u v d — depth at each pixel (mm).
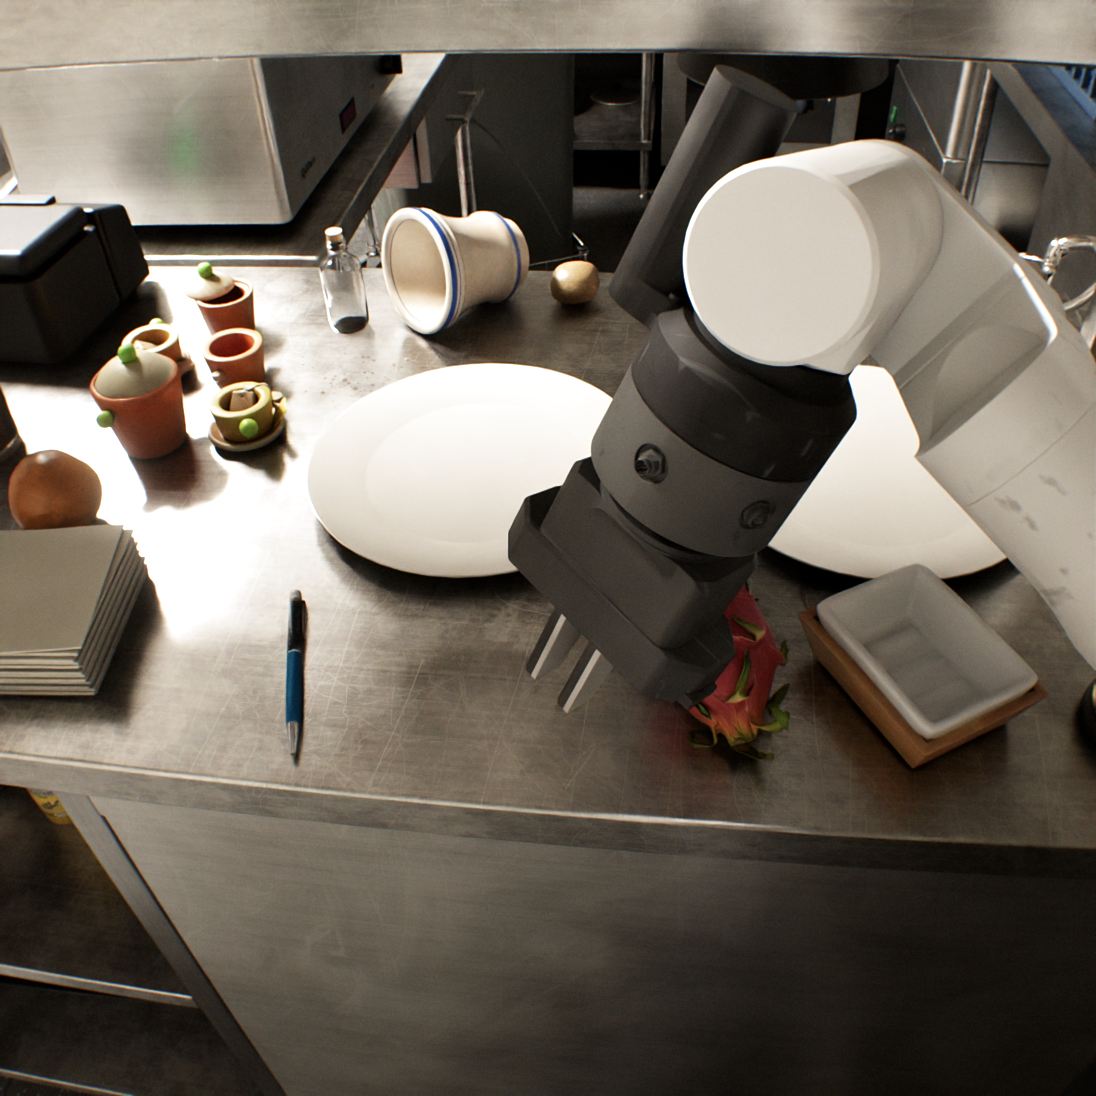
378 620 698
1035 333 346
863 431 827
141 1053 1185
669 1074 861
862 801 575
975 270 370
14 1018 1217
